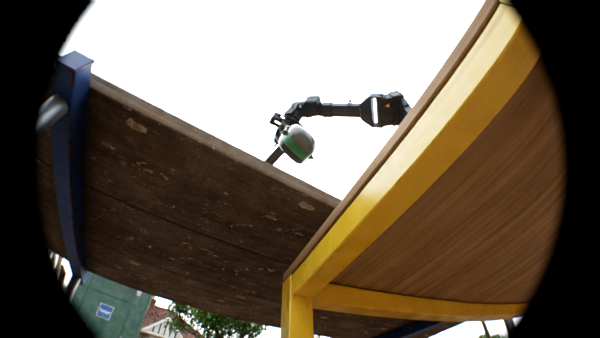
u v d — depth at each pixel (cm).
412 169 19.0
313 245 31.7
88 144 35.0
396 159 21.0
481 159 22.8
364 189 24.5
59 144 30.2
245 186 40.8
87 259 58.6
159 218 46.3
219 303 72.5
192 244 51.7
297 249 52.7
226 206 43.9
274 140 82.5
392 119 66.5
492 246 33.1
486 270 38.1
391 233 30.1
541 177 24.4
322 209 44.5
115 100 30.7
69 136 29.6
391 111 65.0
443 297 44.4
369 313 38.7
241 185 40.6
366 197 23.7
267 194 42.0
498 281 41.7
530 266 39.3
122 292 300.3
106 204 43.9
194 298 70.6
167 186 40.7
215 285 64.3
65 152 31.1
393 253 33.1
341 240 25.5
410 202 21.5
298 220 46.5
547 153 22.2
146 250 53.8
